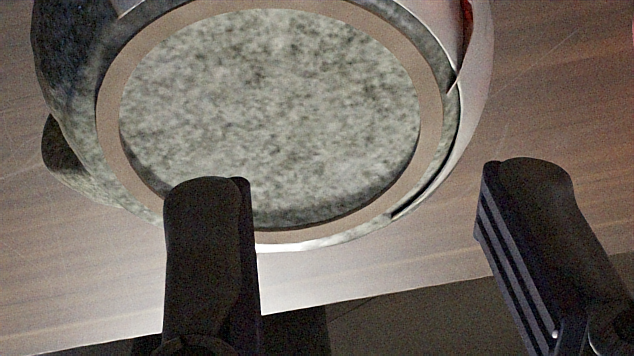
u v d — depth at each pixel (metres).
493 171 0.155
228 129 0.200
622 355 0.123
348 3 0.178
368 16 0.180
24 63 0.296
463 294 2.044
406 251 0.364
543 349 0.136
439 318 2.096
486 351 2.188
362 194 0.214
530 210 0.147
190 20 0.179
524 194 0.149
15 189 0.332
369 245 0.360
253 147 0.204
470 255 0.367
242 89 0.193
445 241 0.361
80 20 0.183
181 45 0.184
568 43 0.301
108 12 0.180
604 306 0.130
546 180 0.152
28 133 0.315
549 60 0.305
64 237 0.349
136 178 0.206
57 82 0.193
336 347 2.150
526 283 0.141
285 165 0.208
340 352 2.163
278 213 0.218
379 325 2.103
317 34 0.184
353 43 0.186
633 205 0.353
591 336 0.127
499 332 2.141
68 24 0.185
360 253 0.363
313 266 0.367
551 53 0.303
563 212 0.147
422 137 0.201
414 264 0.369
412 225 0.354
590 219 0.357
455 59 0.190
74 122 0.197
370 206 0.215
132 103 0.194
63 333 0.387
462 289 2.032
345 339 2.131
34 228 0.345
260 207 0.216
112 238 0.351
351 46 0.186
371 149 0.205
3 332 0.385
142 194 0.210
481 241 0.160
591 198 0.349
